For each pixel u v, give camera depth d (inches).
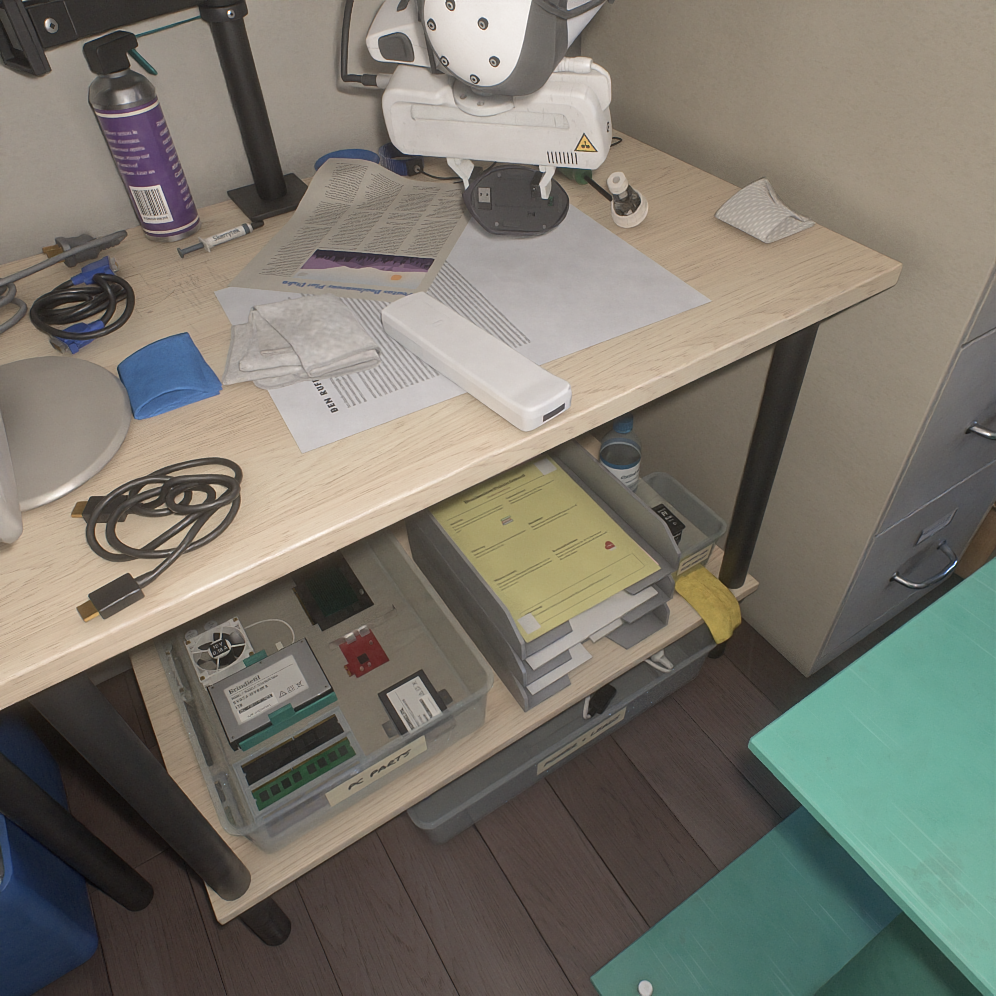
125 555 21.08
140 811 27.51
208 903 42.14
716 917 40.06
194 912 41.84
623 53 40.62
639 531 41.98
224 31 31.60
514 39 17.08
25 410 25.24
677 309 28.95
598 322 28.57
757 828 43.61
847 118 31.35
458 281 31.14
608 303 29.46
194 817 29.83
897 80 28.99
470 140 26.42
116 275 32.32
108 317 29.47
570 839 43.66
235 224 35.77
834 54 30.68
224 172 37.63
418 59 23.39
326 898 42.03
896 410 35.30
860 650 51.45
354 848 43.85
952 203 29.16
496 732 40.02
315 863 36.11
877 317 34.09
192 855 30.76
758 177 36.46
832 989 33.28
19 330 30.05
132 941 40.96
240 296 31.08
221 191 38.09
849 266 30.62
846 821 17.19
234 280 32.00
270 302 30.65
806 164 33.91
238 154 37.49
